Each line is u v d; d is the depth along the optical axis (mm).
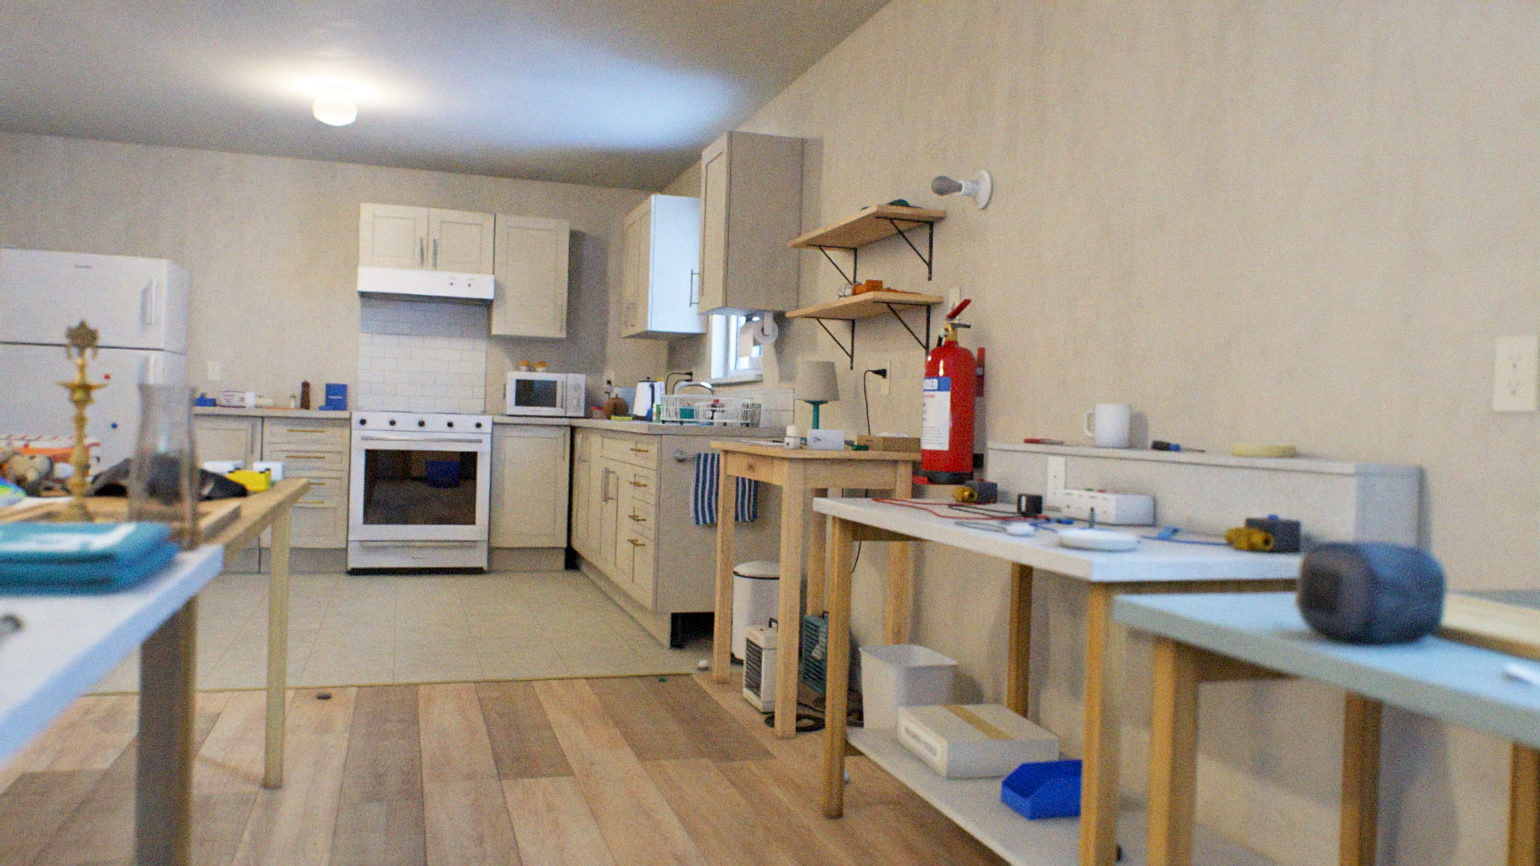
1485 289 1771
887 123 4011
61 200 6557
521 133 6107
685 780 3030
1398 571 1151
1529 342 1694
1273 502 1991
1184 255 2459
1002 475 2890
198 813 2669
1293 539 1864
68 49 4892
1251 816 2219
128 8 4352
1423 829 1849
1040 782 2345
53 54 4971
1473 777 1766
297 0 4204
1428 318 1868
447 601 5713
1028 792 2337
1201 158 2415
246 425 6332
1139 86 2628
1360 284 2003
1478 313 1781
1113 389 2690
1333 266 2063
